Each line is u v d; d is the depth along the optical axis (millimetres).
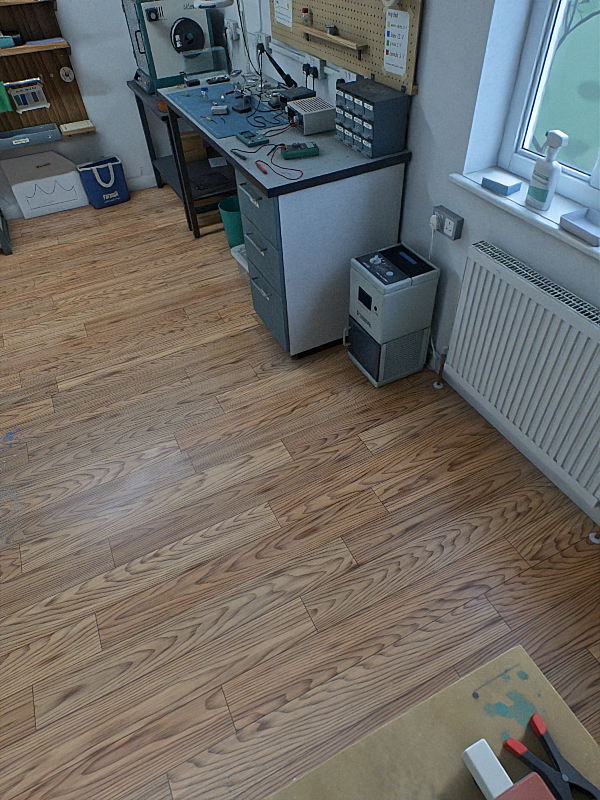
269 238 2147
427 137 1980
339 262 2283
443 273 2174
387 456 2118
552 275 1666
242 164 2089
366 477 2049
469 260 1862
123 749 1448
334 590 1730
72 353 2727
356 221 2184
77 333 2851
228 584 1766
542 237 1651
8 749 1467
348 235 2212
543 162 1582
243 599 1726
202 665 1588
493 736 664
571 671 1522
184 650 1622
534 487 1972
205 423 2310
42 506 2043
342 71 2276
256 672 1565
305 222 2078
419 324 2230
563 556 1771
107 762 1429
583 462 1694
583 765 639
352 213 2150
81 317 2959
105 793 1382
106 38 3522
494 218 1808
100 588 1785
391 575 1755
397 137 2037
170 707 1513
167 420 2337
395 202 2212
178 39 3187
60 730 1491
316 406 2345
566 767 623
